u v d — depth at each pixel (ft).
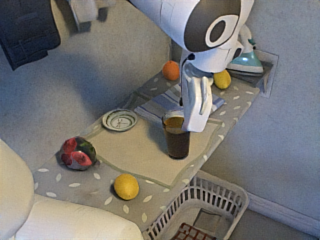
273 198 5.507
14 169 0.782
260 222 5.820
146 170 2.431
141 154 2.538
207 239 5.418
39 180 2.313
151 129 2.735
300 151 4.476
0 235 0.792
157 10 1.341
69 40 2.751
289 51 3.517
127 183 2.111
